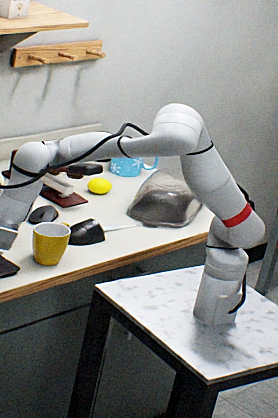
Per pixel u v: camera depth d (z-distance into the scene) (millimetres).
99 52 3237
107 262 2687
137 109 3595
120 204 3039
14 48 3073
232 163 4149
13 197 2204
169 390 3326
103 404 3098
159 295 2538
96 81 3389
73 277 2618
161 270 2985
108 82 3431
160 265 2970
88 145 2116
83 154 2113
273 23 3905
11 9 2790
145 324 2397
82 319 2832
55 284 2582
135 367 3127
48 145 2193
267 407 3562
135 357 3101
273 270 4276
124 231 2867
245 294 2443
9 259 2617
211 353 2319
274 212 4547
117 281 2576
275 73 4065
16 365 2726
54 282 2575
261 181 4359
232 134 4056
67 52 3213
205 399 2244
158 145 2035
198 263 3103
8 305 2593
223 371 2256
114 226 2871
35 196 2220
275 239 4190
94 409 3077
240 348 2357
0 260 2578
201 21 3613
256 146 4211
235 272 2383
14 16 2808
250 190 4332
